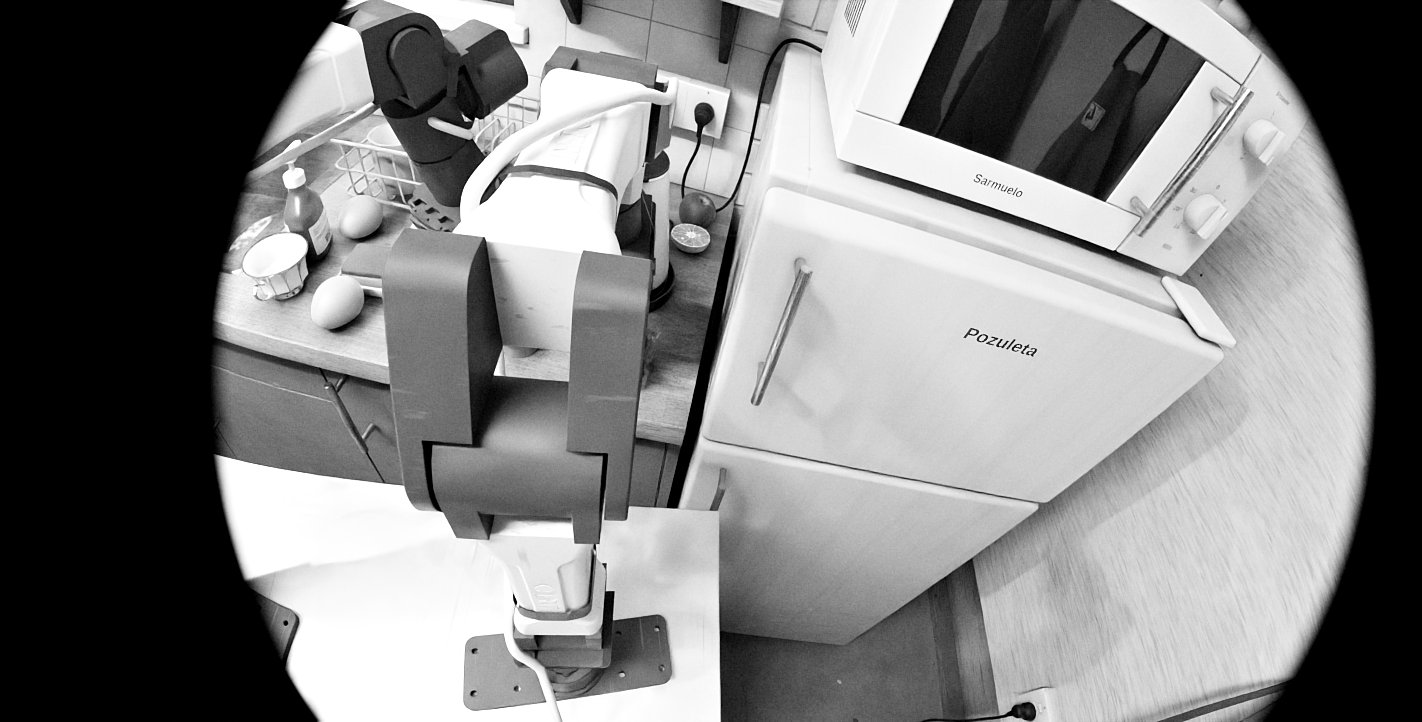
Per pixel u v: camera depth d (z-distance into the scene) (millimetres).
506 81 404
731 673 1296
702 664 520
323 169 889
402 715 402
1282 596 590
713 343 999
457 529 214
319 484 505
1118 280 540
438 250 162
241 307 564
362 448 734
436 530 521
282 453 851
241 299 571
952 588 1614
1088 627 922
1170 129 445
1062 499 1080
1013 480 718
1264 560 634
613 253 195
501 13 840
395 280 155
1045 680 989
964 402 593
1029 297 476
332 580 451
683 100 894
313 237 626
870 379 568
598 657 429
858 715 1312
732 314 531
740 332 521
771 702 1276
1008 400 588
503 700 434
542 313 206
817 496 766
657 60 873
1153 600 802
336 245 685
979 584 1293
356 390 693
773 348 477
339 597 444
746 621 1239
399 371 167
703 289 860
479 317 179
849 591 1061
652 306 780
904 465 696
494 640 465
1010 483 724
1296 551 588
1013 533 1213
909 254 448
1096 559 949
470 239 170
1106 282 535
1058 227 533
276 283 563
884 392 584
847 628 1259
